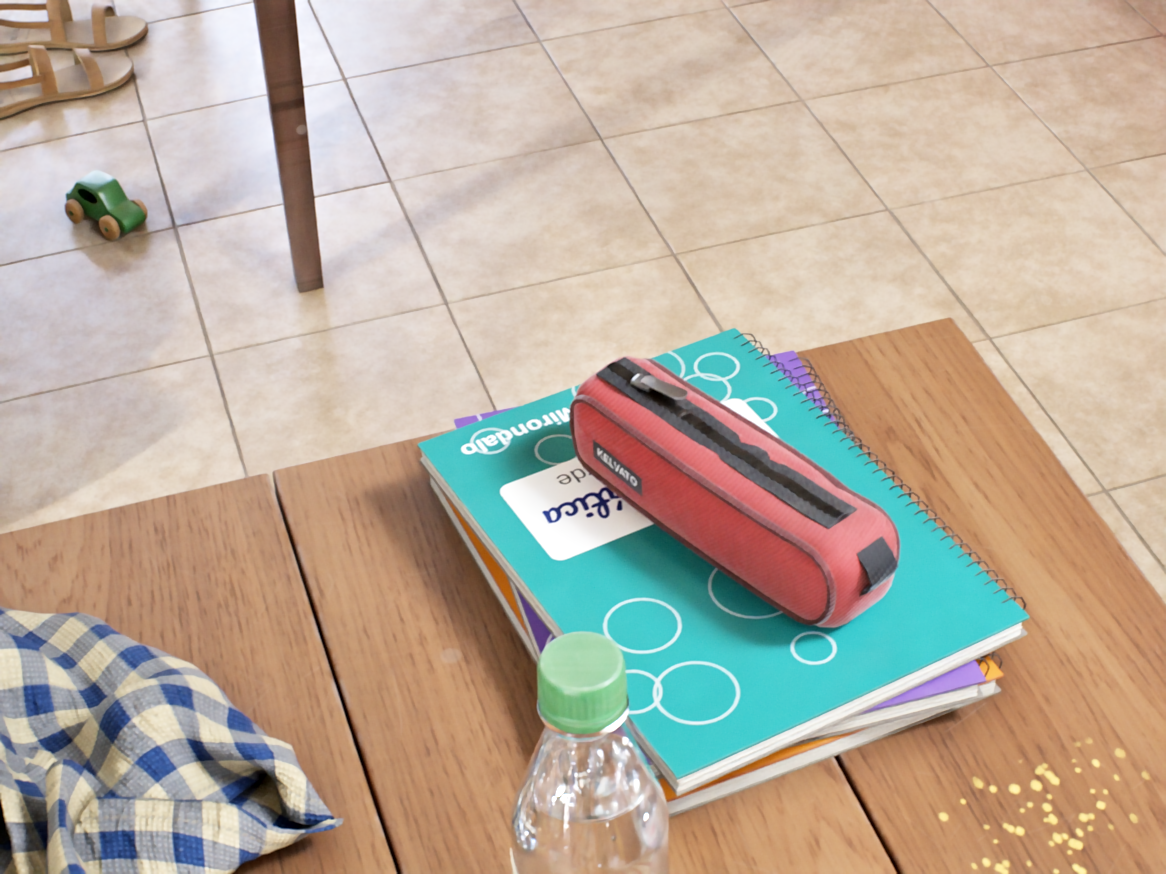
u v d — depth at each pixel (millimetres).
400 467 1210
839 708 1004
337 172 2925
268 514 1183
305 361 2594
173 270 2758
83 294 2724
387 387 2547
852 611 1020
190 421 2511
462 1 3302
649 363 1118
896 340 1285
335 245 2786
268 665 1091
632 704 1005
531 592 1069
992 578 1058
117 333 2655
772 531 1020
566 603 1060
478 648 1096
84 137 3033
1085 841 979
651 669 1022
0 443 2492
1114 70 3077
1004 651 1079
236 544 1164
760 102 3028
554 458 1147
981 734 1035
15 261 2792
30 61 3121
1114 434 2430
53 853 926
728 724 993
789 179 2868
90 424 2513
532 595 1072
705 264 2720
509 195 2862
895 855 980
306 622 1115
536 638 1062
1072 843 978
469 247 2770
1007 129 2954
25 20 3331
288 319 2663
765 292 2669
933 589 1057
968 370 1260
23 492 2420
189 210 2867
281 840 970
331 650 1099
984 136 2941
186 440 2483
